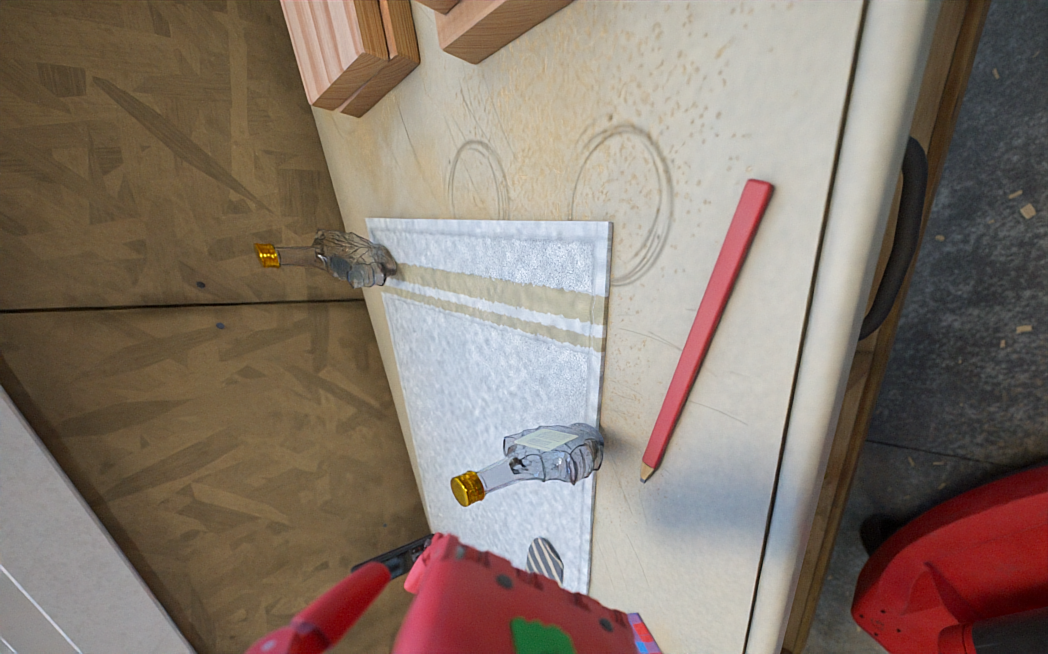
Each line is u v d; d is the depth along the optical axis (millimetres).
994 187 679
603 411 271
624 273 221
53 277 312
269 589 483
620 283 225
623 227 211
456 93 258
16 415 309
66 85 295
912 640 681
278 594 492
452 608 91
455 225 301
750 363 191
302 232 420
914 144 194
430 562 122
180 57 331
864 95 134
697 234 186
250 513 449
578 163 216
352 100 314
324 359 465
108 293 334
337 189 424
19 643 346
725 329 193
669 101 174
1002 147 659
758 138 157
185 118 341
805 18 136
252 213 388
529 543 407
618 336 239
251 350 413
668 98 174
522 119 230
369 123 338
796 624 1038
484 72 237
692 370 207
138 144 326
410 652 82
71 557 349
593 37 186
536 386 304
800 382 180
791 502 203
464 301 329
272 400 438
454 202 299
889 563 698
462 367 370
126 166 325
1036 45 603
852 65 135
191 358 381
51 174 300
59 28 287
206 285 376
